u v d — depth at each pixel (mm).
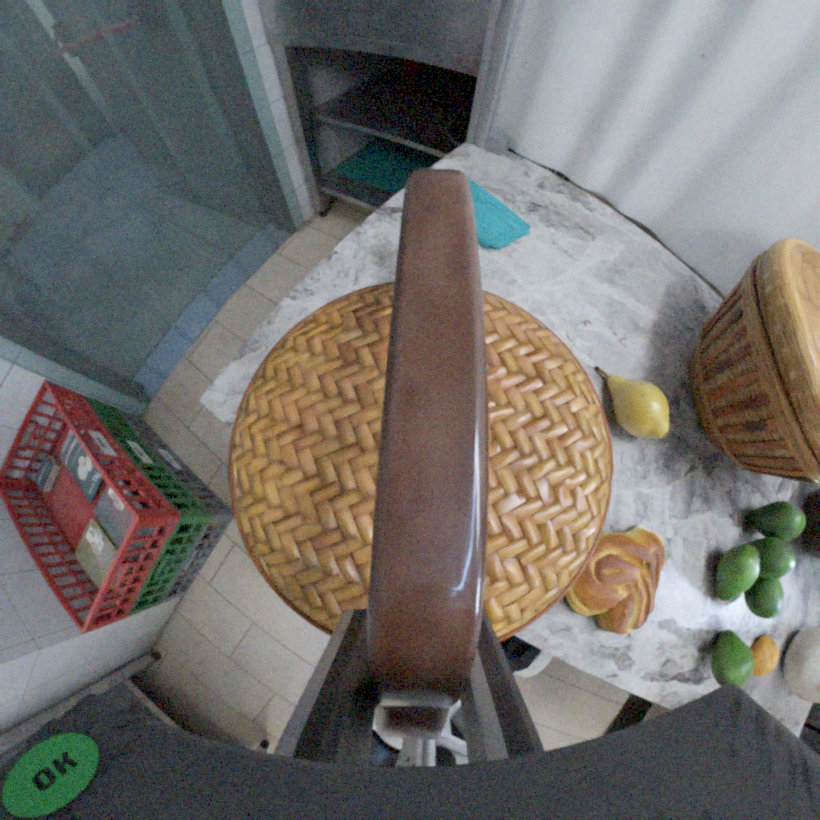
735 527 344
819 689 180
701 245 414
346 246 442
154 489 694
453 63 467
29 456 641
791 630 286
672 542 342
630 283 443
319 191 1171
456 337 62
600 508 146
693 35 170
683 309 438
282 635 912
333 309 186
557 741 797
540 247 452
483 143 505
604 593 284
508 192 484
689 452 374
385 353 170
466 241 71
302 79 697
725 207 327
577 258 450
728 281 428
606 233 470
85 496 658
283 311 413
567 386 164
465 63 456
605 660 304
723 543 339
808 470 199
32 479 673
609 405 389
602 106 344
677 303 440
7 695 255
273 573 141
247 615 924
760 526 310
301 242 1295
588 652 308
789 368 193
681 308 438
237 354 397
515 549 137
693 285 454
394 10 388
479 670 51
